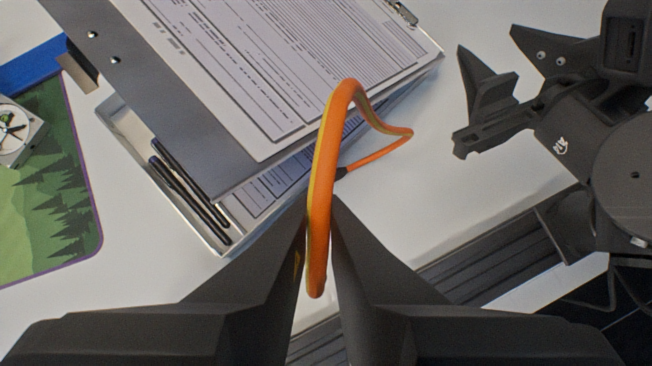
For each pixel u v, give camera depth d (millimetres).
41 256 419
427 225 430
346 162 440
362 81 310
